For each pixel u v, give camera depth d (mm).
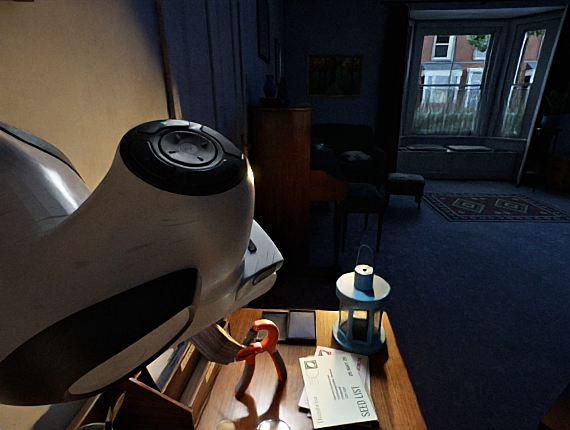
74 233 160
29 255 159
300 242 2263
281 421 584
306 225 2215
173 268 185
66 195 195
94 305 156
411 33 4881
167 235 170
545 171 4852
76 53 524
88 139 554
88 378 169
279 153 2046
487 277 2444
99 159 584
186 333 362
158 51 804
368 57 4567
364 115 4853
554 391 1511
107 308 159
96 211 163
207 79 1211
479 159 5188
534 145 4520
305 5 4377
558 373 1607
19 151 196
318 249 2896
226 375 681
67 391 164
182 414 551
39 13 454
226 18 1467
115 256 161
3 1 403
